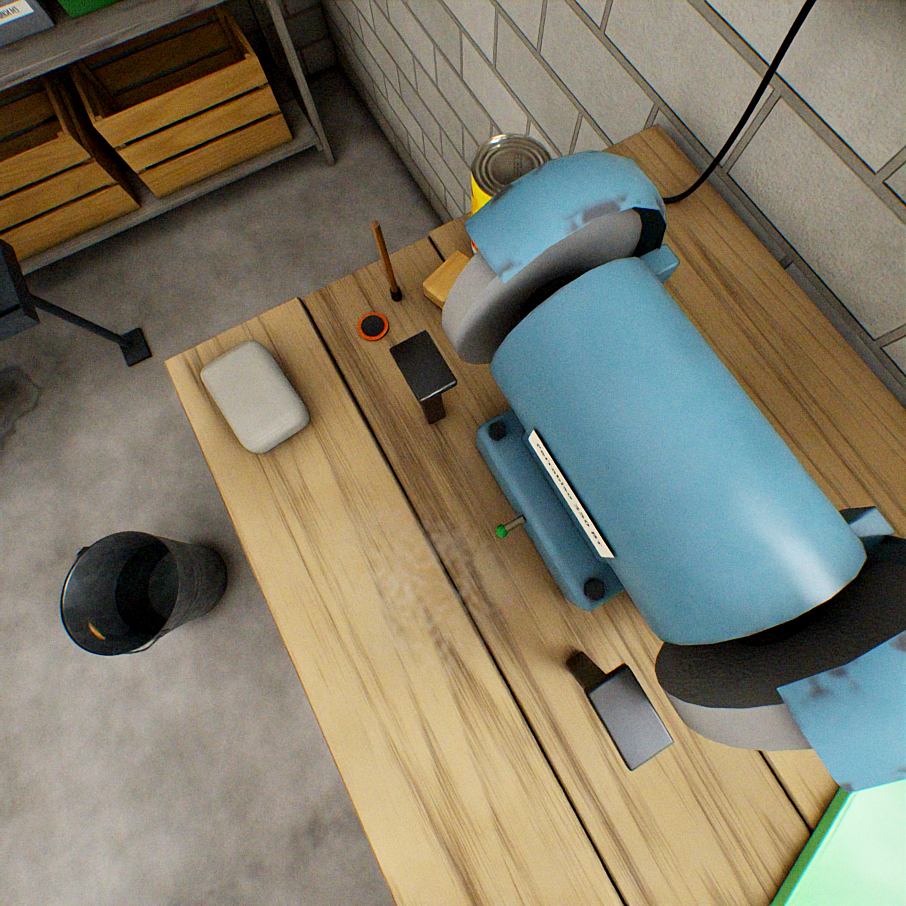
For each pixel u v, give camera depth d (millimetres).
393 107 1389
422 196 1559
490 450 363
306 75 1692
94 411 1376
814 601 193
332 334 461
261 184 1580
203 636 1211
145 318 1454
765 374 444
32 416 1375
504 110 835
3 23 982
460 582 398
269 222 1540
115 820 1108
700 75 468
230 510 417
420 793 359
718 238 483
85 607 1028
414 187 1569
